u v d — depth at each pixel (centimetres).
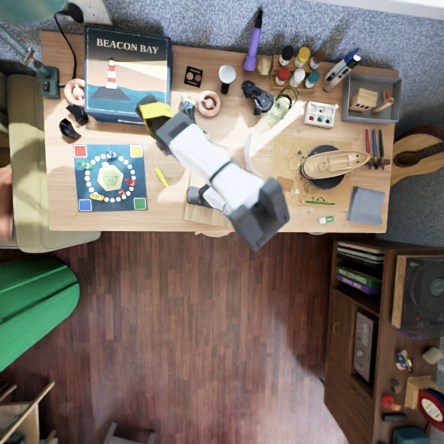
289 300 153.5
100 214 62.7
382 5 46.0
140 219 64.2
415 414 107.4
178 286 142.9
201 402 151.7
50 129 59.3
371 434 106.5
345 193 71.3
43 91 56.6
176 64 61.9
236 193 25.4
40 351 135.5
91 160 60.9
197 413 152.0
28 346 99.0
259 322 152.1
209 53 62.8
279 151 66.7
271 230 29.6
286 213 28.8
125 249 136.8
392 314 98.1
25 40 62.5
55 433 140.0
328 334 144.5
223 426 155.3
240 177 25.9
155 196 64.2
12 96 70.5
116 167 61.9
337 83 68.2
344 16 53.4
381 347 101.7
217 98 61.9
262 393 156.9
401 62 68.9
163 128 31.5
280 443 162.2
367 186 72.4
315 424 164.6
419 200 120.4
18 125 71.4
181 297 143.7
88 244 133.8
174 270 141.7
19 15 21.4
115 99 55.2
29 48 50.1
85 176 61.0
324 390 148.5
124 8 52.3
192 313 145.6
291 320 155.0
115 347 141.1
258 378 155.5
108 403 143.6
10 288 91.3
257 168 67.3
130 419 146.3
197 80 63.0
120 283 138.1
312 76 61.9
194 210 65.0
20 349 92.4
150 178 63.6
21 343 91.3
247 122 65.7
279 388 158.3
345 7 51.1
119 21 55.8
